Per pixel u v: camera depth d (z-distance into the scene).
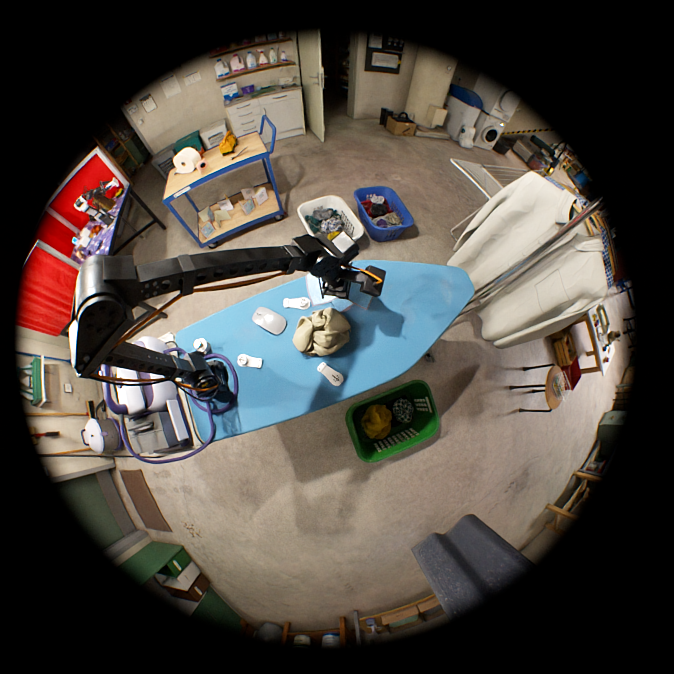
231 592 1.031
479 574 0.199
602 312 1.081
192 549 1.174
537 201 0.352
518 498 1.205
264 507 1.334
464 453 1.384
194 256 0.248
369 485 1.369
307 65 1.084
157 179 2.221
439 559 0.311
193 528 1.247
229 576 1.107
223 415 0.636
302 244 0.393
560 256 0.356
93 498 0.865
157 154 1.591
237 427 0.628
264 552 1.219
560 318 0.413
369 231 1.701
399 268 0.726
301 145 2.145
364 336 0.680
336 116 2.399
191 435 0.621
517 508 1.173
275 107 1.610
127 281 0.165
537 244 0.433
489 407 1.452
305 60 1.025
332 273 0.513
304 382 0.655
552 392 1.017
